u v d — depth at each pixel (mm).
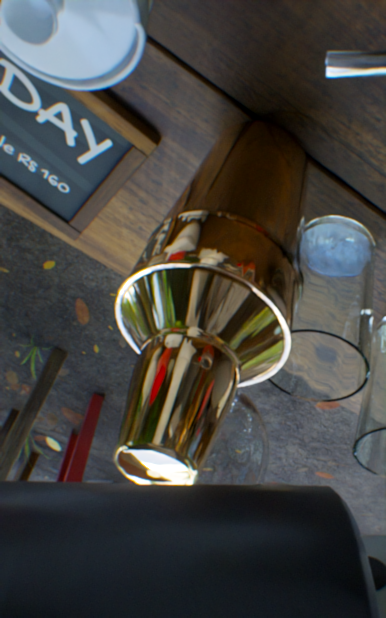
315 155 411
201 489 64
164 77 384
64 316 1977
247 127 387
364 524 2745
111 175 433
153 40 371
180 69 379
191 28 359
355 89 374
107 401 2305
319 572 53
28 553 51
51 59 320
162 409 267
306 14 345
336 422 2200
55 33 286
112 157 425
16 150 431
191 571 52
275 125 399
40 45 291
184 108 398
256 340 306
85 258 1774
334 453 2351
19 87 394
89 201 453
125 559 52
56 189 452
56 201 460
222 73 377
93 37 308
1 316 2022
